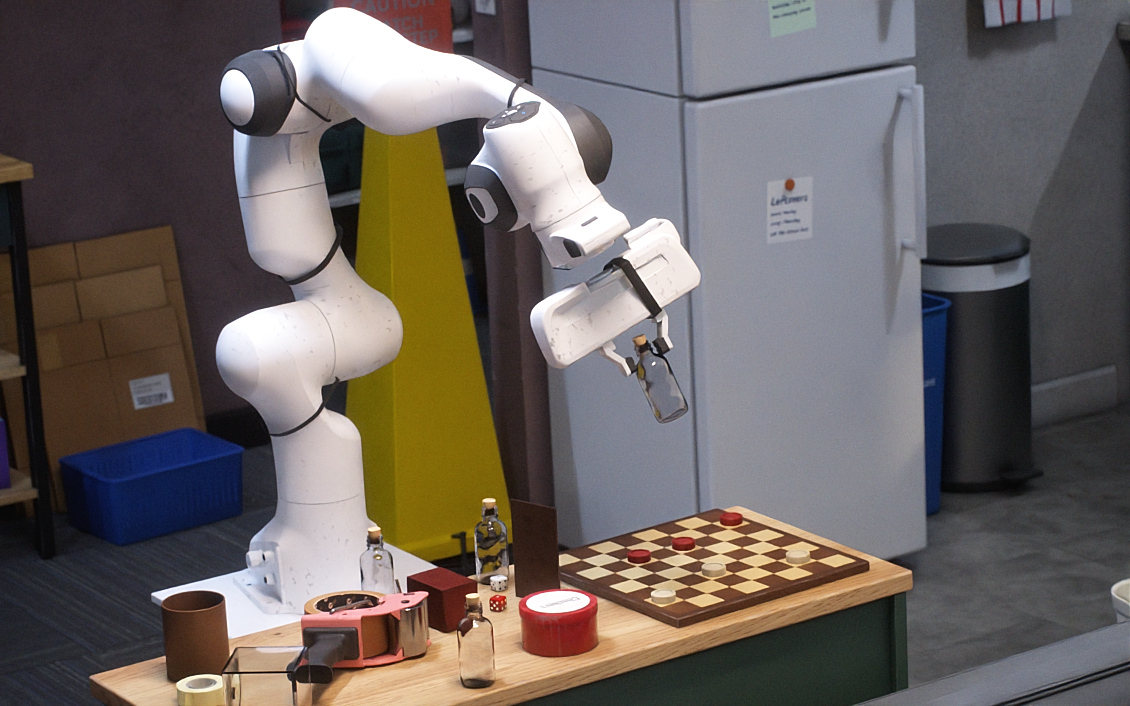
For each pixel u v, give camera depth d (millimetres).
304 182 4012
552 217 3610
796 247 6283
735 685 3759
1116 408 7681
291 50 3914
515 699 3567
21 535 7164
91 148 7368
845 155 6309
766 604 3772
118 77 7373
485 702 3545
